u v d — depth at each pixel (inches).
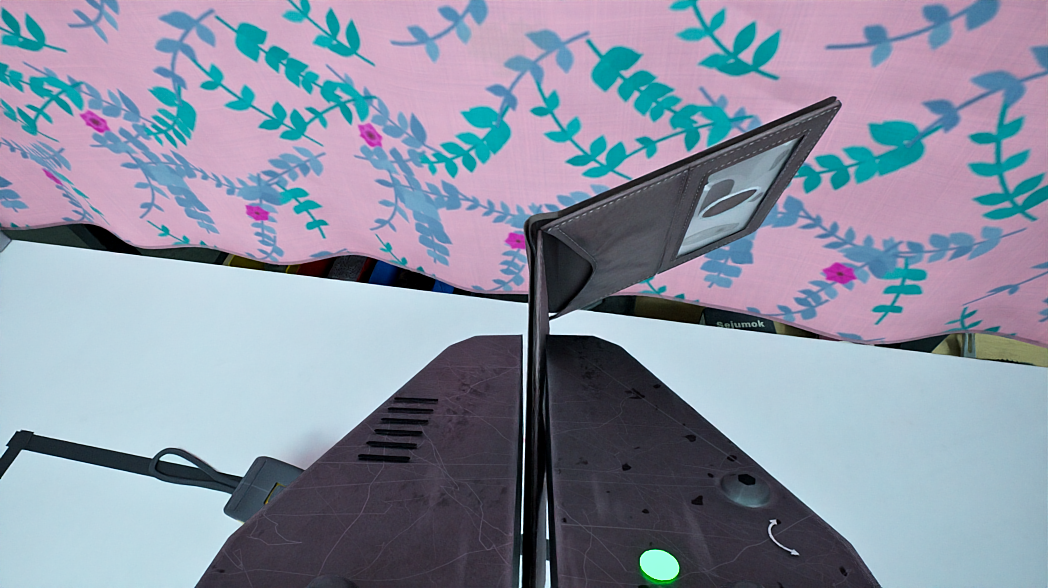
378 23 11.28
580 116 11.91
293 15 12.04
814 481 13.70
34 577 14.06
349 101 13.57
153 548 14.21
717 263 15.27
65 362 17.87
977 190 11.08
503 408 3.59
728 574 2.36
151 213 18.92
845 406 14.72
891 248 12.86
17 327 18.90
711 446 3.20
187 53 13.01
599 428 3.37
